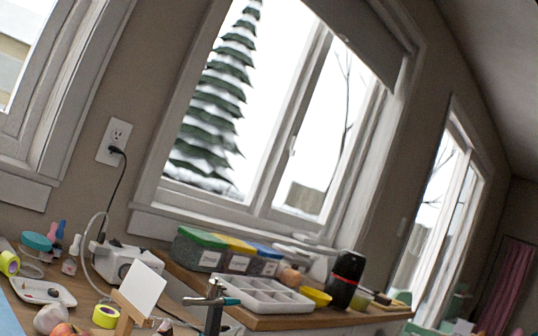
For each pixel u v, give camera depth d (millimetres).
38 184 904
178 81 1117
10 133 951
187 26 1107
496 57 2397
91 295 799
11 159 902
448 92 2523
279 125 1673
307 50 1688
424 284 3207
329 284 1267
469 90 2838
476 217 3897
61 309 566
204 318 985
